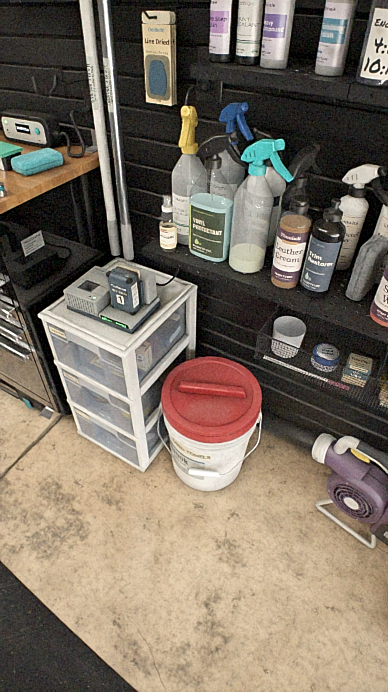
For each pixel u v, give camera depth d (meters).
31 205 1.017
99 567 1.221
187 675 1.024
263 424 1.386
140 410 1.235
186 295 1.214
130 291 1.038
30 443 1.540
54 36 1.061
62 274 1.210
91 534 1.294
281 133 0.910
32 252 1.079
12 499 1.376
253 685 1.007
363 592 1.168
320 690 0.997
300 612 1.133
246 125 0.850
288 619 1.120
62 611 1.131
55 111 1.203
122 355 1.033
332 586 1.182
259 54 0.724
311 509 1.358
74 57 1.055
